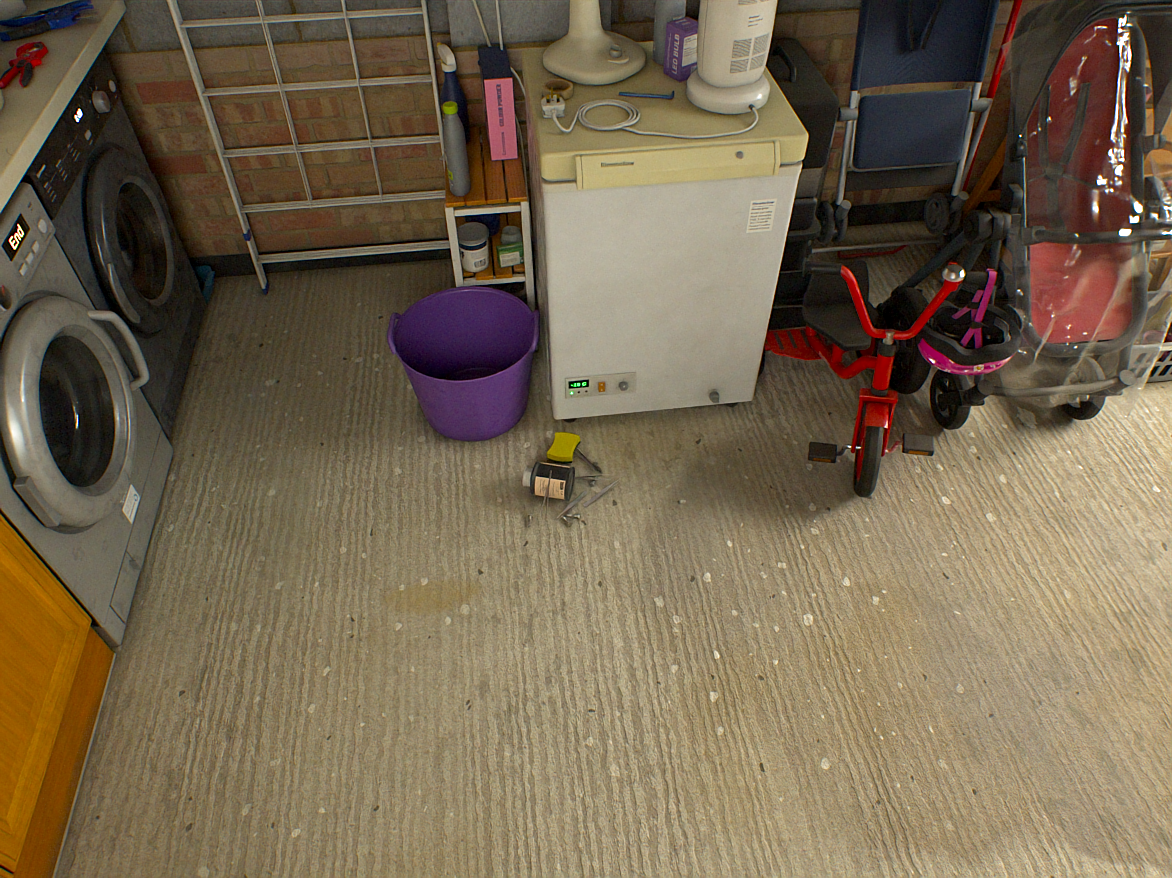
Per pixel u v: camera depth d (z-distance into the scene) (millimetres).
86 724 1741
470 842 1615
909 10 2360
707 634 1912
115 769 1715
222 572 2036
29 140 1669
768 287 2054
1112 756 1717
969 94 2462
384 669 1860
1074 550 2060
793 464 2255
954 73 2459
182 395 2453
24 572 1548
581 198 1804
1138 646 1883
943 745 1735
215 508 2169
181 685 1838
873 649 1884
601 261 1933
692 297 2047
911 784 1682
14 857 1438
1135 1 1727
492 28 2252
